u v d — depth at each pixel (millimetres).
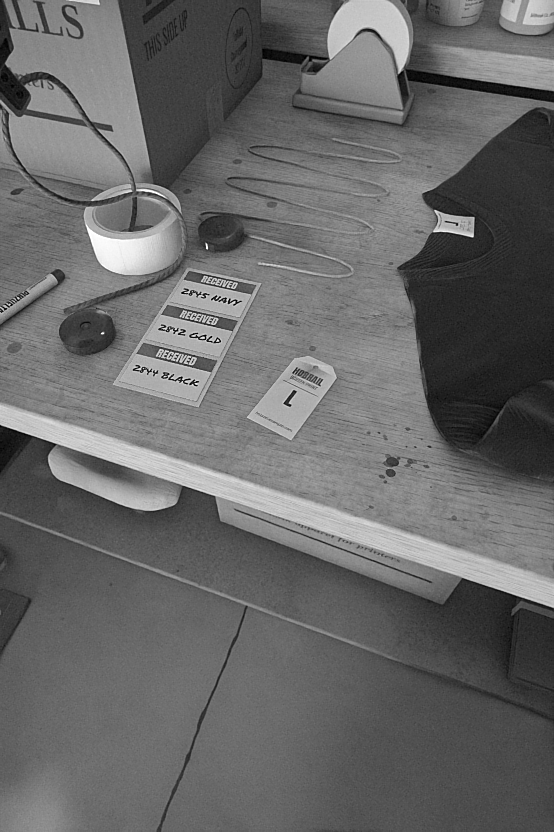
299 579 1077
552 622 978
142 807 1031
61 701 1136
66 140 656
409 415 488
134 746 1089
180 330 549
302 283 591
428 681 1153
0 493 1192
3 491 1194
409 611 1040
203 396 501
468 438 465
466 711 1120
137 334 548
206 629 1217
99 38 548
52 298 580
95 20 536
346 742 1090
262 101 828
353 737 1095
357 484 448
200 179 708
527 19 845
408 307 568
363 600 1052
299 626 1220
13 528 1361
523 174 702
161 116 636
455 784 1048
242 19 758
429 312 560
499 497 441
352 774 1059
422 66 877
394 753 1079
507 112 804
